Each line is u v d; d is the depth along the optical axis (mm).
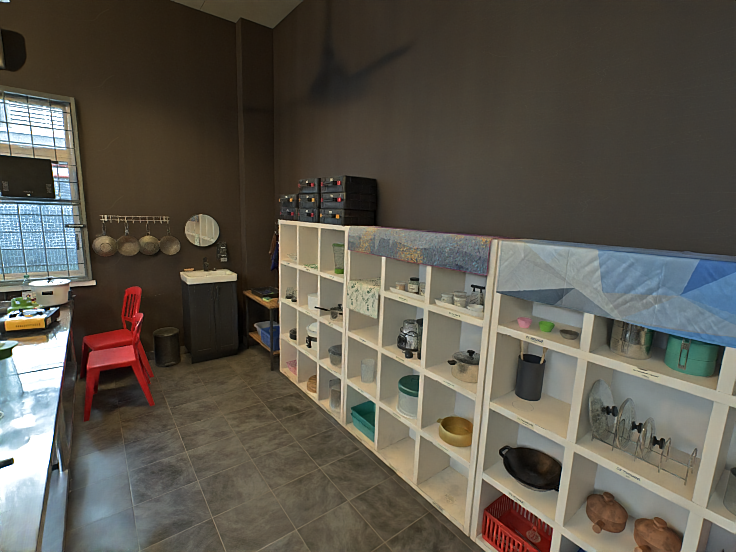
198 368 3851
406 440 2706
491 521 1850
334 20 3135
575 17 1639
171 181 3865
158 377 3617
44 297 3052
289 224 3631
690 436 1422
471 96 2104
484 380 1799
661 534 1407
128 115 3549
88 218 3486
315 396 3296
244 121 4064
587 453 1430
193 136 3925
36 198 3201
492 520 1844
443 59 2243
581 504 1645
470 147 2137
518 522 2010
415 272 2519
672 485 1253
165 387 3424
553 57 1728
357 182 2708
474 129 2105
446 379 1996
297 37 3671
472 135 2119
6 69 3002
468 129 2138
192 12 3738
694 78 1340
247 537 1898
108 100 3437
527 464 1870
